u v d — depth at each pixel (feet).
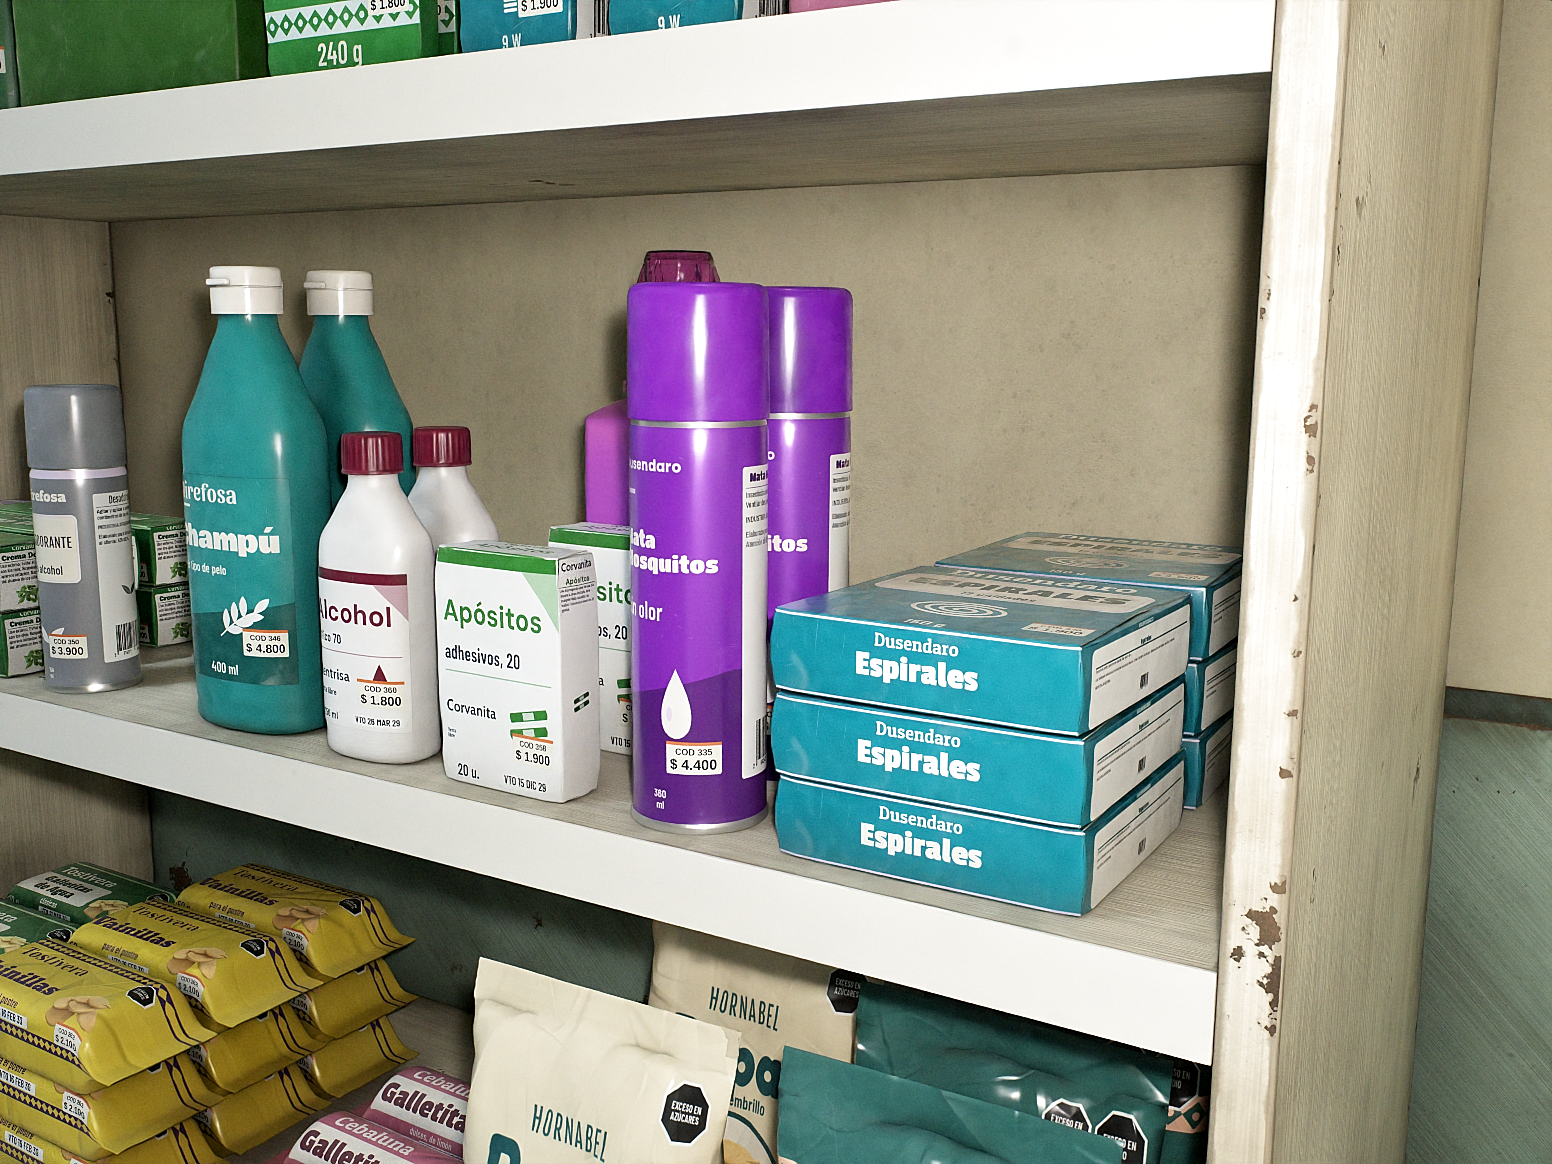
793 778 1.811
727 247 2.988
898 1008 2.206
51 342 3.889
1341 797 1.651
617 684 2.243
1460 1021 2.449
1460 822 2.405
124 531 2.633
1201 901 1.697
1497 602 2.332
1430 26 1.677
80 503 2.562
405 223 3.441
